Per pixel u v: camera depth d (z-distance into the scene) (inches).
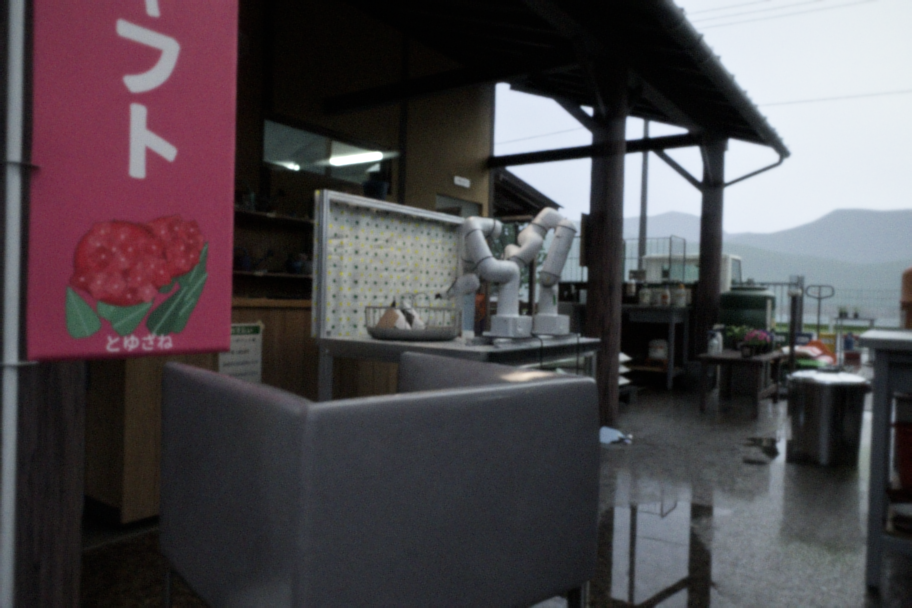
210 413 47.31
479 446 44.83
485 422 45.32
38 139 48.73
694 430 177.85
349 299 110.41
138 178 55.17
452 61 305.28
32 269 48.96
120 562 82.31
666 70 208.75
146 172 55.72
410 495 40.94
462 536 43.86
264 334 111.47
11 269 47.35
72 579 63.54
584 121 182.20
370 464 39.09
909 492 94.45
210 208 60.82
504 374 59.17
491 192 336.35
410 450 41.02
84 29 51.27
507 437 46.64
